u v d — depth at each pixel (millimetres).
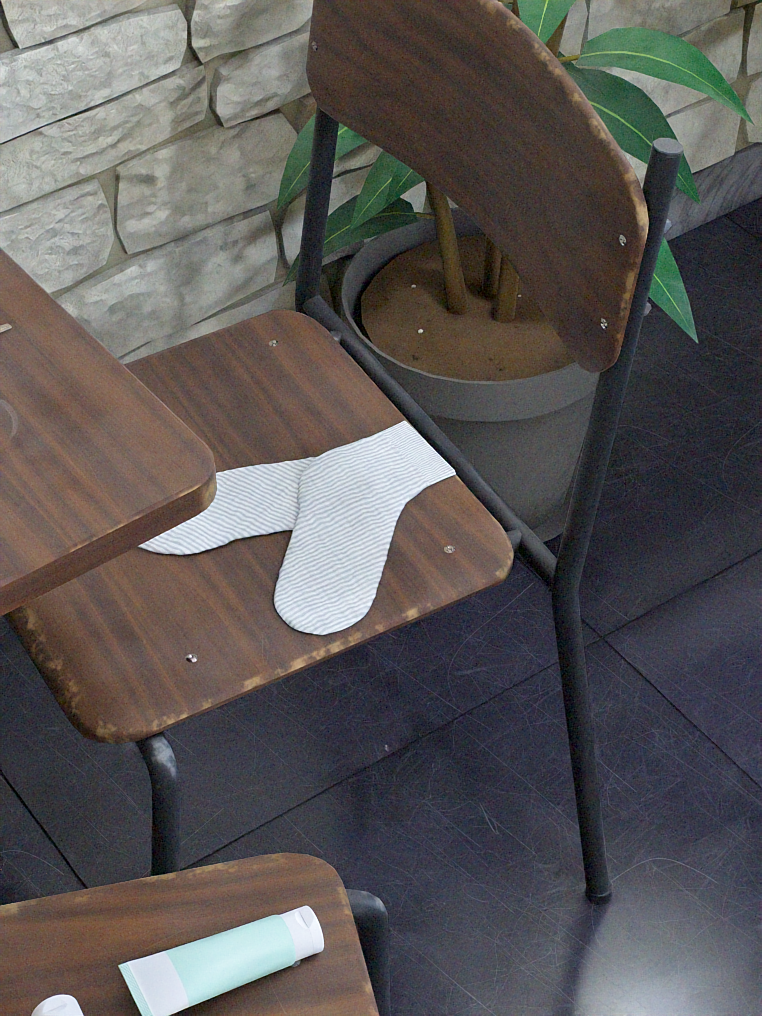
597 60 1965
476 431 2224
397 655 2268
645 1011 1952
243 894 1496
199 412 1860
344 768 2160
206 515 1761
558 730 2191
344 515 1755
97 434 1399
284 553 1735
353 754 2172
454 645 2276
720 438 2502
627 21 2484
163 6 2096
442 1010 1956
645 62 1954
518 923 2023
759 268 2730
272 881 1505
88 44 2059
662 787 2136
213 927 1477
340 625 1672
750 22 2620
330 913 1484
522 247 1657
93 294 2243
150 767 1615
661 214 1501
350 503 1763
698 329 2645
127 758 2173
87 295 2239
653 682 2235
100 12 2047
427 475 1792
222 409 1862
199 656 1657
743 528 2395
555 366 2212
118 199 2198
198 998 1408
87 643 1668
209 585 1711
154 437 1396
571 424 2270
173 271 2291
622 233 1513
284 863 1519
